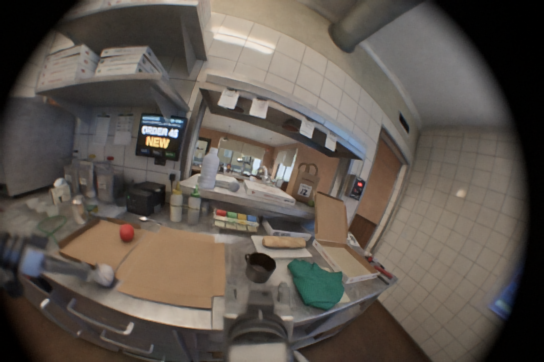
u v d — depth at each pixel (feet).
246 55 1.614
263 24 1.294
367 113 2.474
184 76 1.582
